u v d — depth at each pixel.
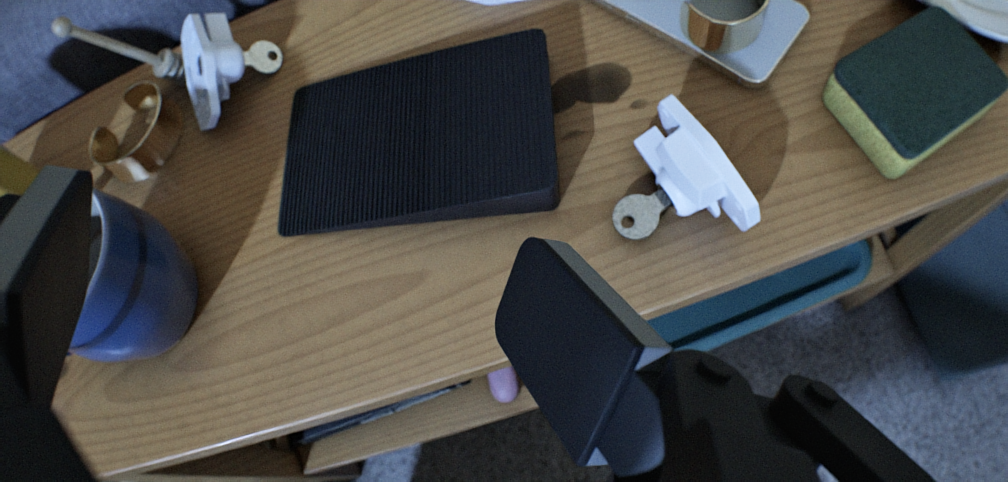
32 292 0.053
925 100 0.277
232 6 0.433
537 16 0.366
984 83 0.274
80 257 0.078
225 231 0.351
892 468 0.069
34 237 0.057
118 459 0.313
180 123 0.382
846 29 0.333
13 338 0.050
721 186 0.271
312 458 0.738
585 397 0.091
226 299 0.335
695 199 0.276
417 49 0.372
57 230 0.062
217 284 0.340
